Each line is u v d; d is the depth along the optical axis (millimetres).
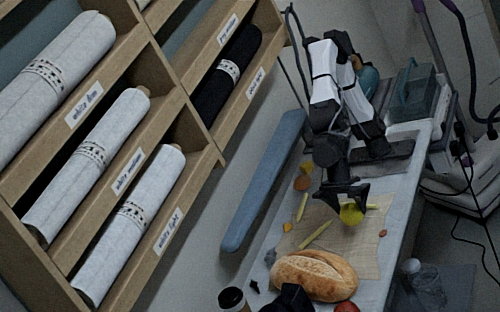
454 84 3365
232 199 2133
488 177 3074
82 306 1407
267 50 2139
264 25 2268
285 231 2136
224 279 2045
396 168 2139
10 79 1499
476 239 3105
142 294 1758
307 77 2642
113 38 1635
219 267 2033
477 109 3407
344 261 1843
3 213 1286
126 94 1688
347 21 3013
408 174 2110
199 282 1949
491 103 3364
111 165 1604
